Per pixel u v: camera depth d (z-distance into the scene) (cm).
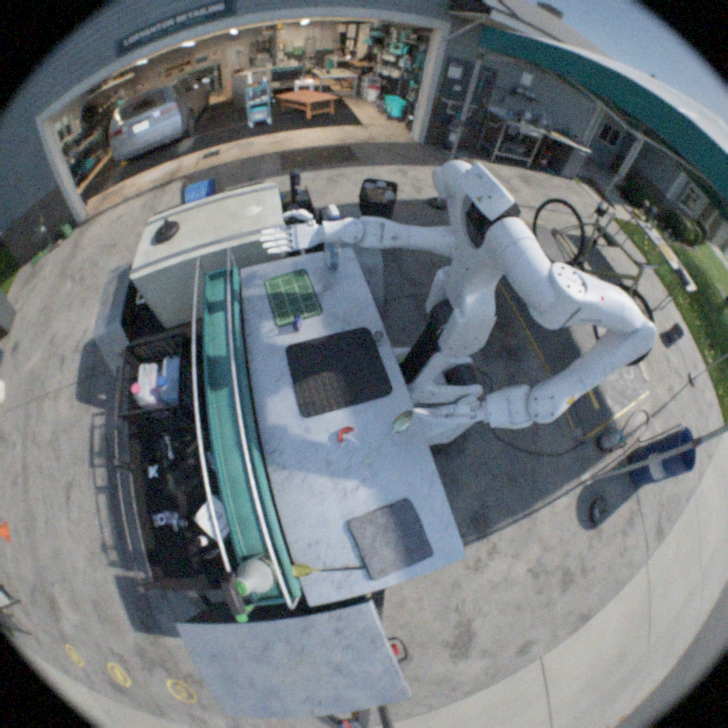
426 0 138.9
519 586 140.9
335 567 70.1
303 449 84.1
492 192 47.0
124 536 125.6
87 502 127.5
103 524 124.5
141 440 111.0
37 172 127.5
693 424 209.5
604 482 175.2
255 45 500.2
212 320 95.4
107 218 258.1
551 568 146.1
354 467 83.5
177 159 327.8
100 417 157.2
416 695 101.3
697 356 265.9
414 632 126.1
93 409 158.4
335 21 464.4
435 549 74.6
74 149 270.7
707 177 41.6
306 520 75.3
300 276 111.1
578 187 418.5
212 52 456.0
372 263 153.0
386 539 73.7
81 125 252.2
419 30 267.2
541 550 152.3
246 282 108.3
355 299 109.0
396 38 315.9
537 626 125.5
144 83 425.2
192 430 117.5
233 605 36.3
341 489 80.3
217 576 91.3
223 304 98.7
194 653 50.5
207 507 94.9
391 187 222.7
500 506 165.3
